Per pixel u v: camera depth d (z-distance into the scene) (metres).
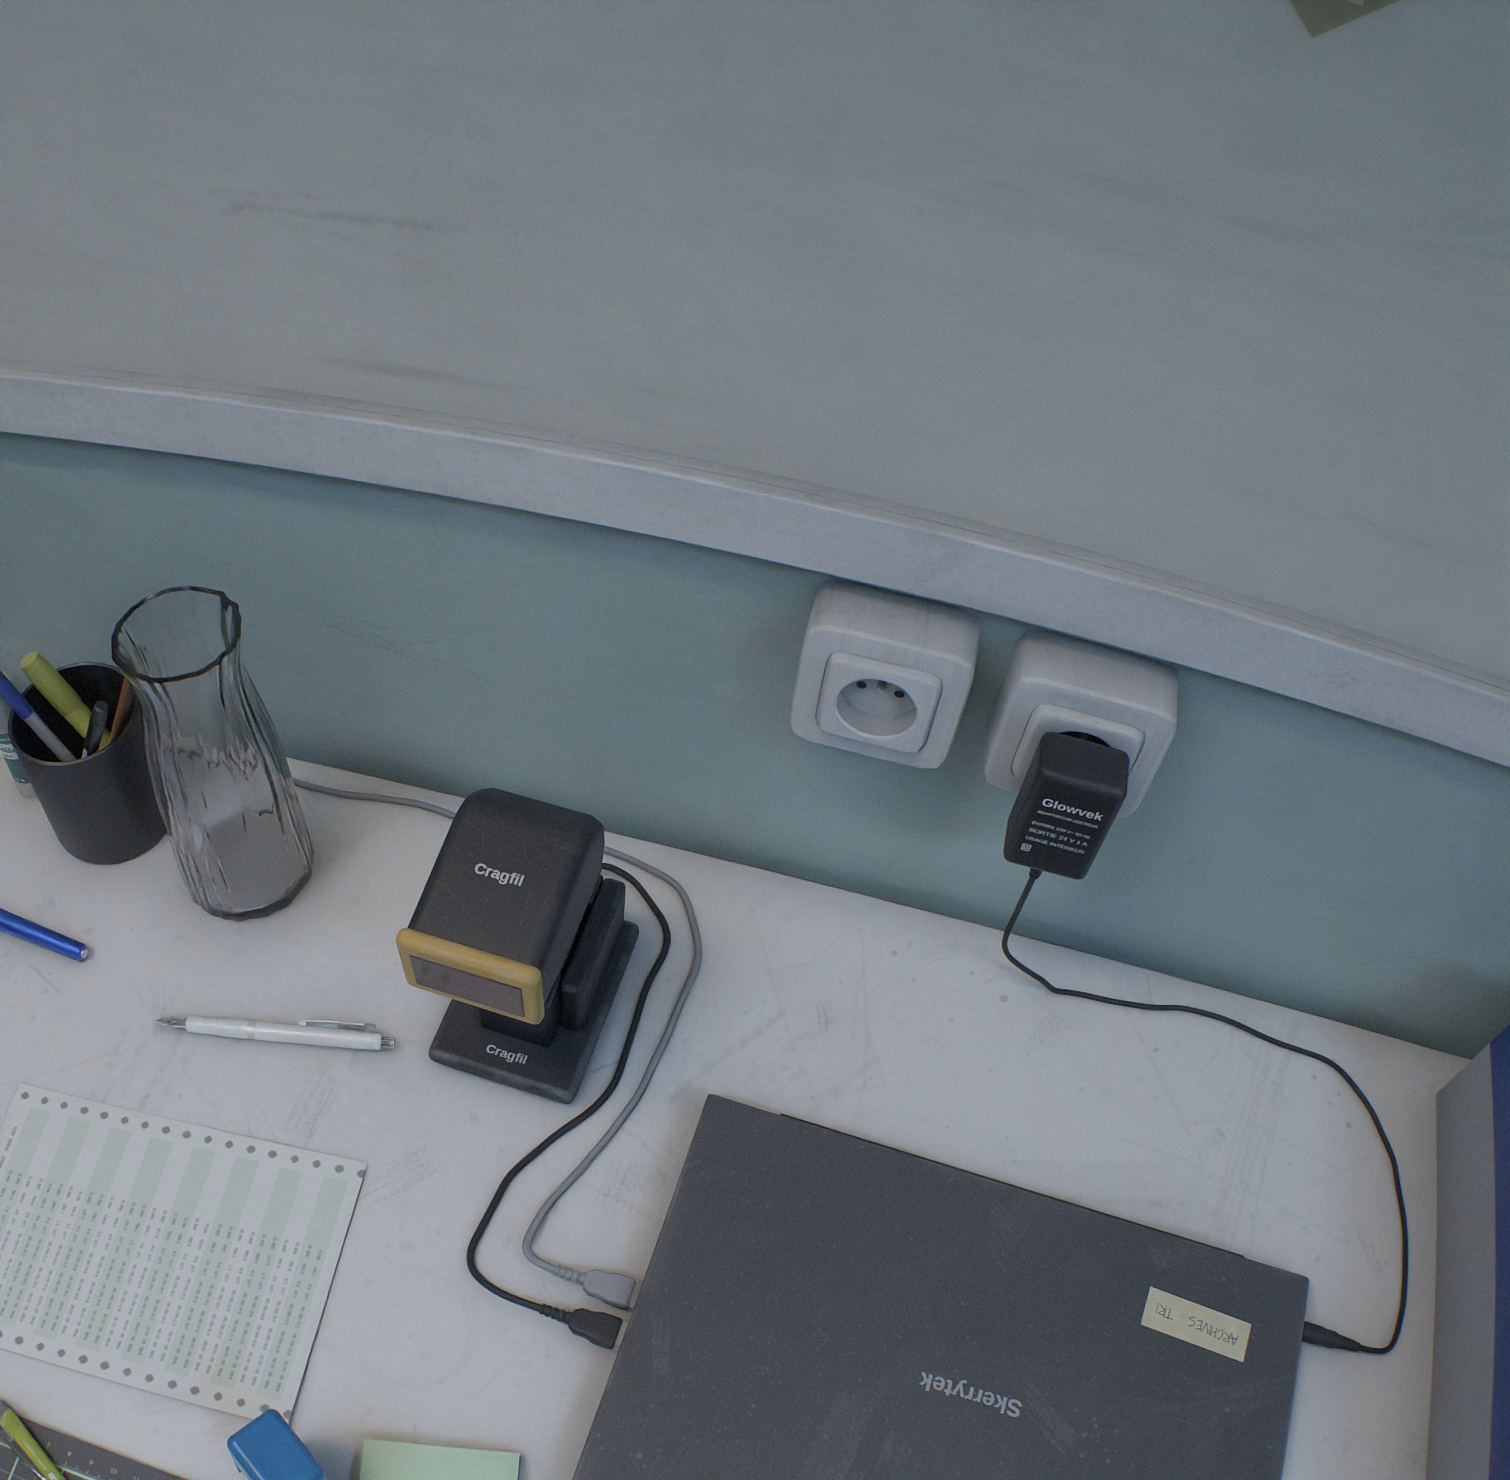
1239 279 0.461
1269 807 0.688
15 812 0.877
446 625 0.765
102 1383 0.693
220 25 0.486
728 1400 0.670
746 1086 0.780
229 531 0.747
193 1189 0.748
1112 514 0.575
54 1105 0.771
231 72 0.505
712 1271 0.704
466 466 0.644
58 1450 0.672
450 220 0.546
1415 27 0.353
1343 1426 0.675
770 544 0.632
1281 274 0.453
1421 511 0.514
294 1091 0.778
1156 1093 0.776
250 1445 0.609
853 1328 0.688
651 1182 0.751
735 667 0.729
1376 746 0.628
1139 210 0.453
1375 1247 0.726
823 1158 0.734
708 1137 0.741
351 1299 0.718
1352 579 0.556
